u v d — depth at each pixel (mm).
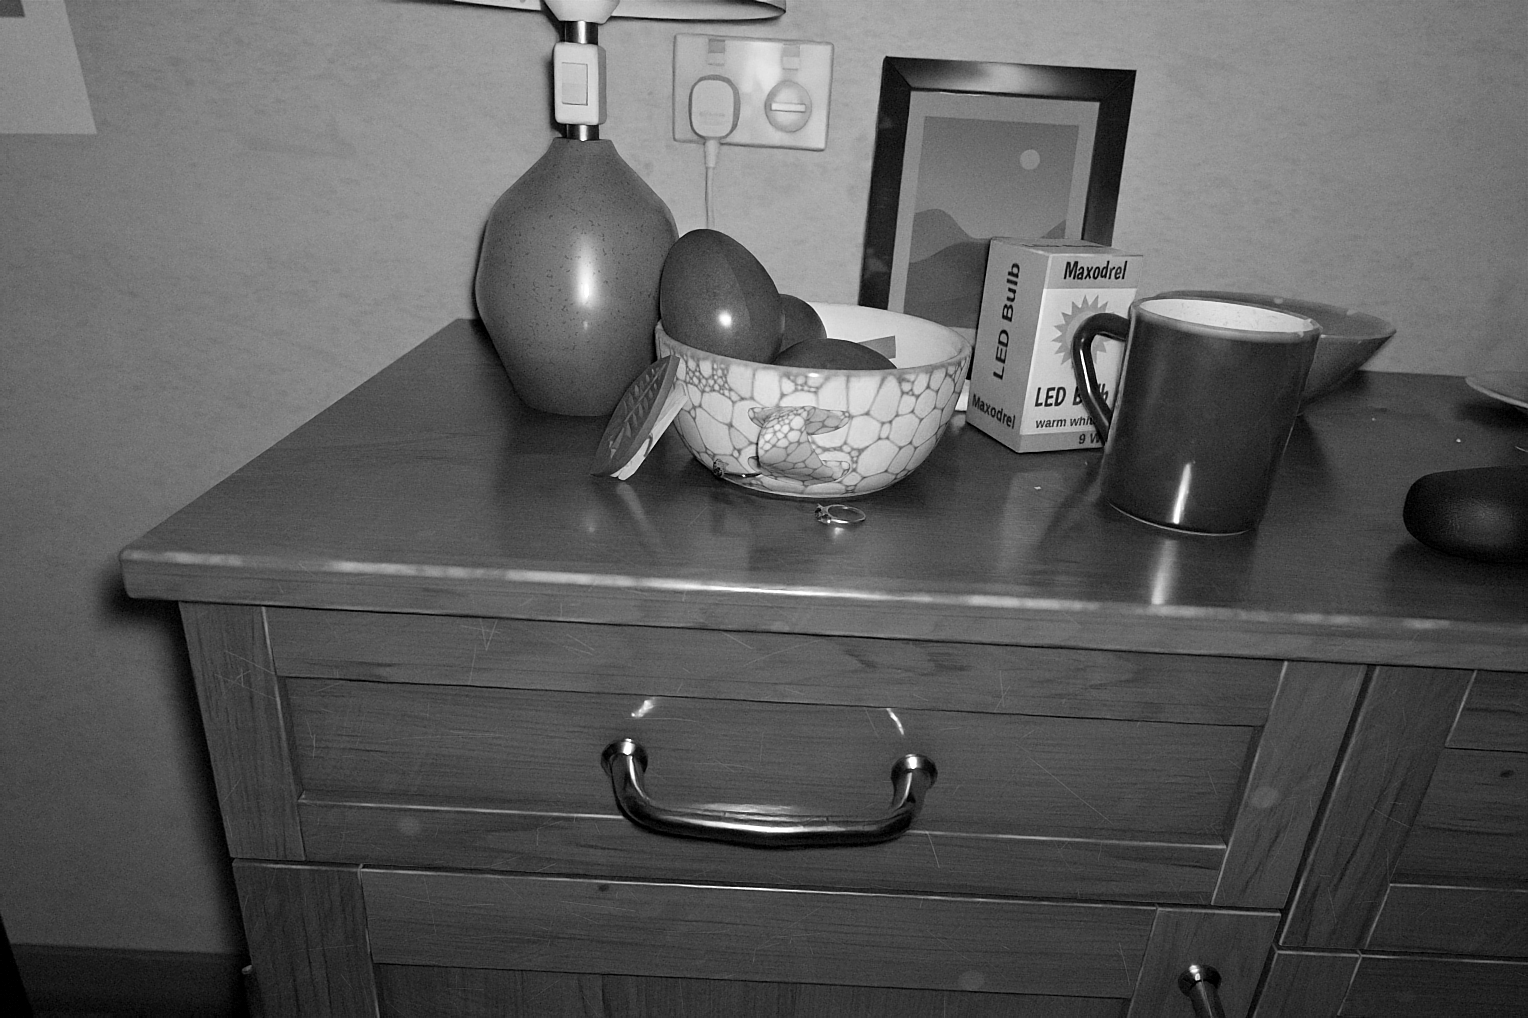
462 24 713
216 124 741
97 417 833
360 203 763
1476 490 424
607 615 385
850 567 400
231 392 824
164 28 716
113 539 878
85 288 791
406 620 401
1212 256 774
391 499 437
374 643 405
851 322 559
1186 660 405
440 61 723
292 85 730
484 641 404
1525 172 748
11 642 921
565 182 520
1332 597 399
